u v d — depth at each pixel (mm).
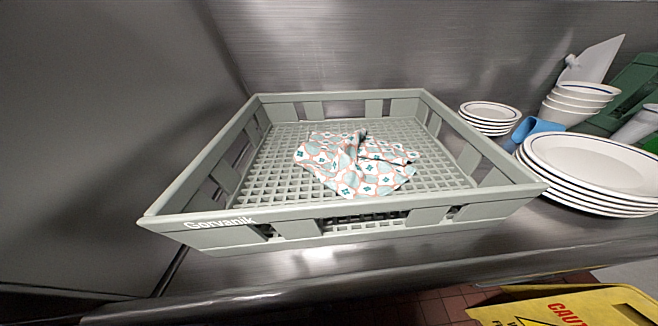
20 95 135
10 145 128
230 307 154
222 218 165
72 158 156
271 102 426
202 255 242
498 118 450
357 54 437
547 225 280
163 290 214
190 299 157
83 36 173
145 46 229
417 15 393
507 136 486
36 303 146
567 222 284
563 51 488
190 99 289
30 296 131
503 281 937
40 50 146
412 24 404
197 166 219
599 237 265
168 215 161
